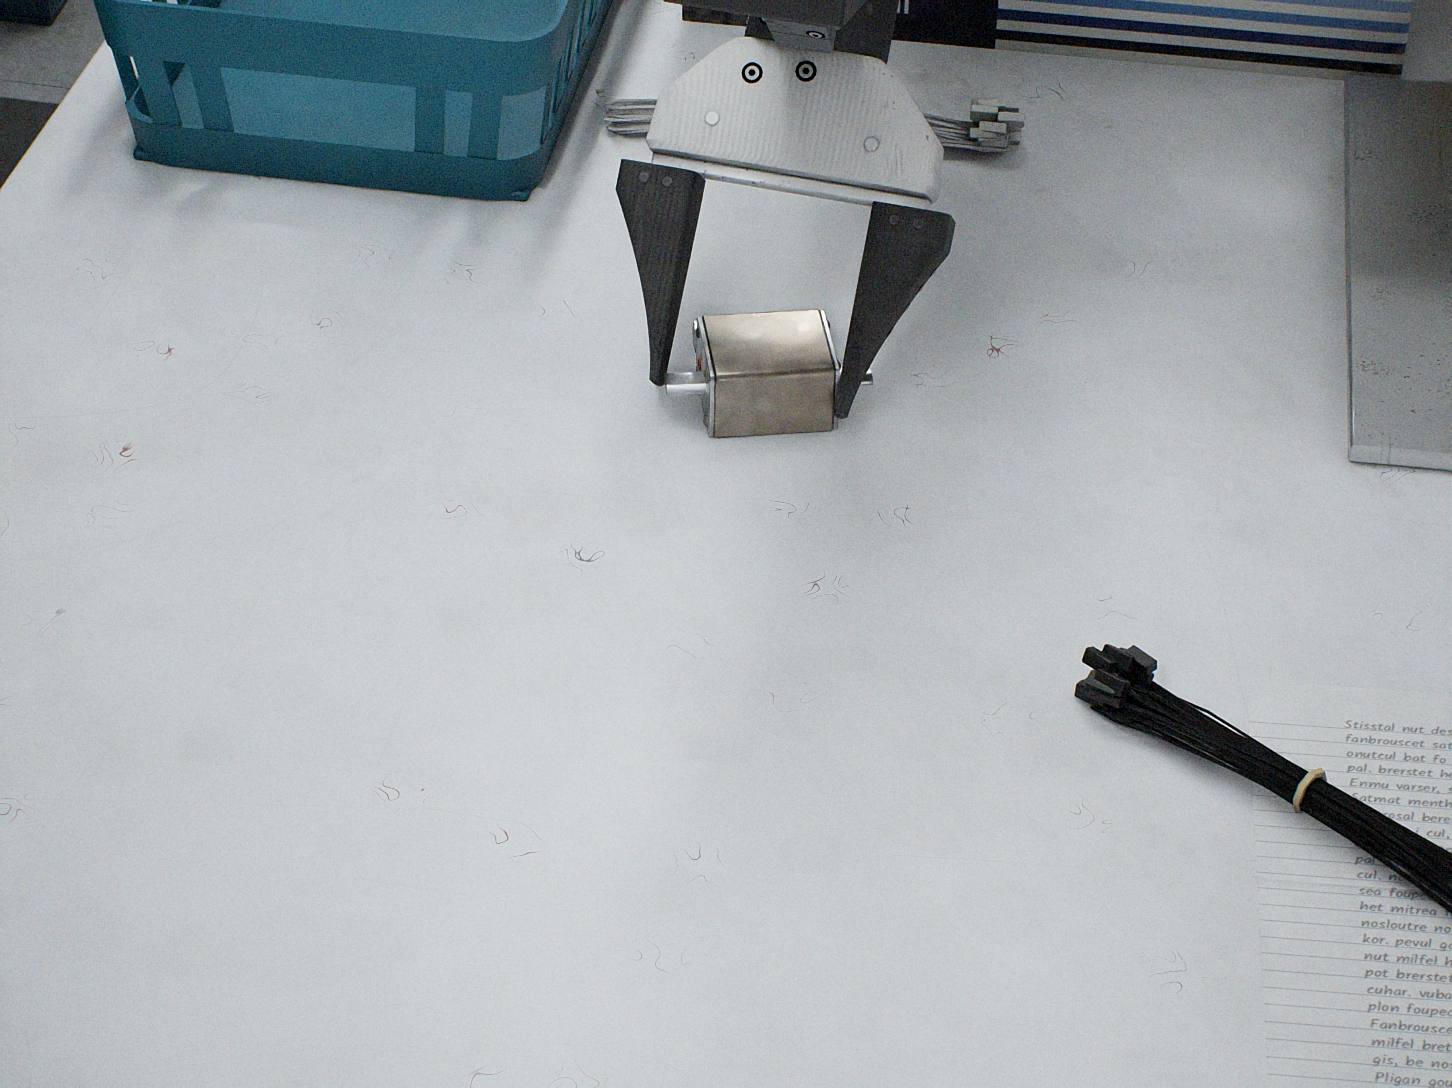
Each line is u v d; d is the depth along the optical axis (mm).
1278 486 1338
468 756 1204
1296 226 1486
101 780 1190
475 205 1486
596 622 1264
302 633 1255
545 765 1201
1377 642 1264
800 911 1146
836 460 1346
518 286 1437
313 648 1249
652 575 1286
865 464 1344
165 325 1409
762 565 1292
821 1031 1103
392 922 1138
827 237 1472
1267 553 1304
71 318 1412
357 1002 1109
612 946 1131
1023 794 1194
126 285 1432
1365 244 1460
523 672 1240
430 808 1182
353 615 1264
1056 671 1247
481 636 1256
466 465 1338
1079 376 1394
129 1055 1089
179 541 1297
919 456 1349
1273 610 1277
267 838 1169
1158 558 1301
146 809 1179
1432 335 1407
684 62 1587
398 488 1326
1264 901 1154
